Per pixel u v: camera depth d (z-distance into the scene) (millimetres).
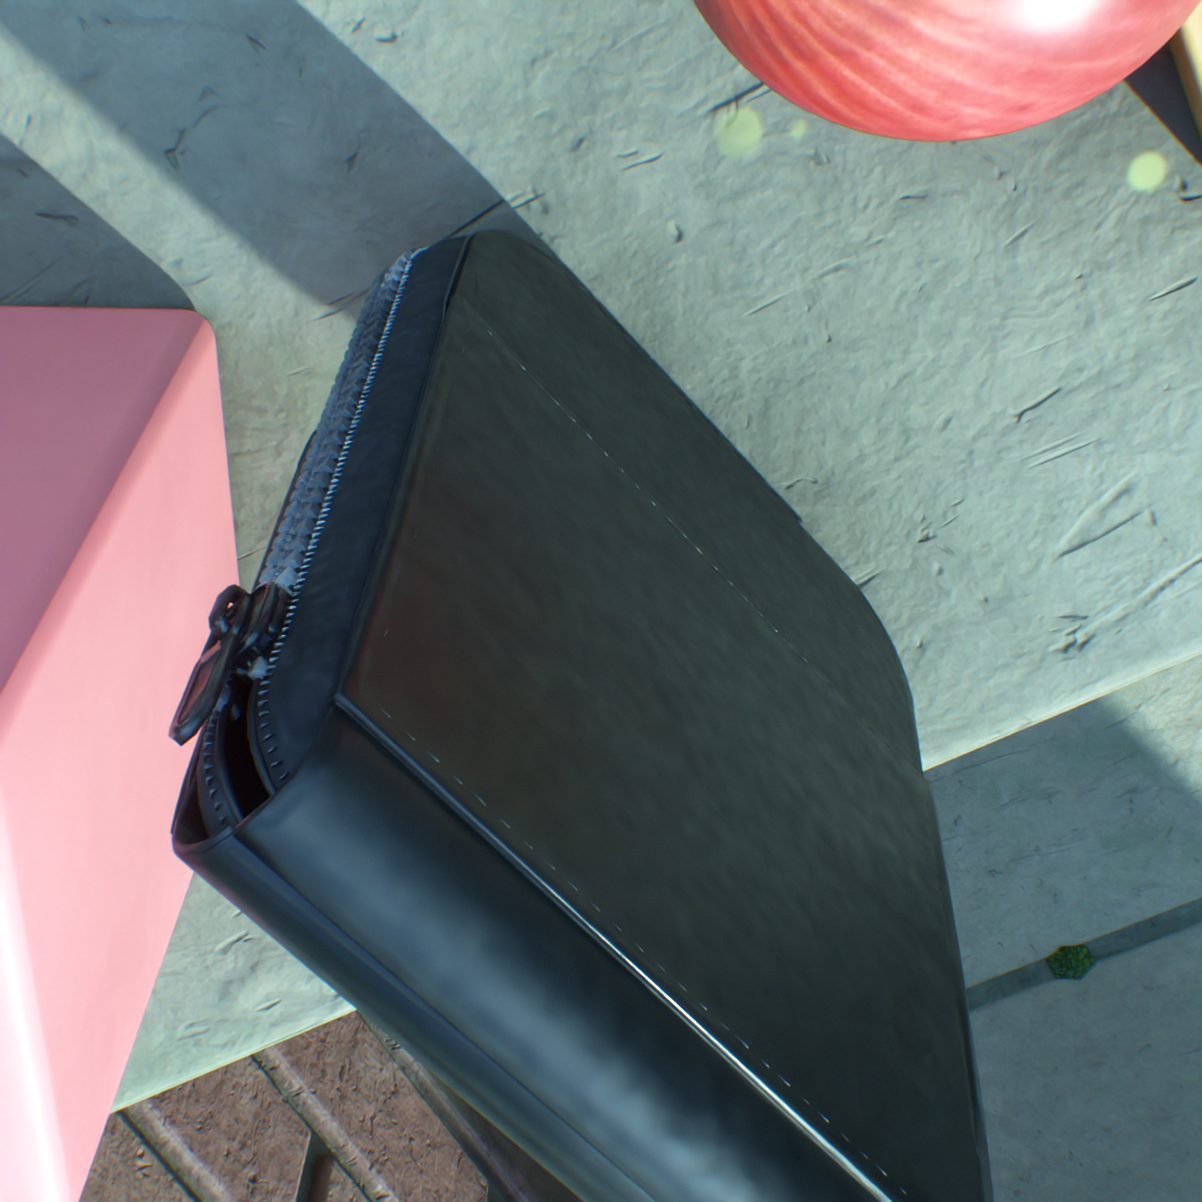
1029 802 1052
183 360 321
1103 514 349
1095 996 1111
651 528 287
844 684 318
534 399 281
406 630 214
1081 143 318
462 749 209
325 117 321
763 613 304
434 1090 870
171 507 310
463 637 222
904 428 343
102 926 278
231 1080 729
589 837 219
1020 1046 1131
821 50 245
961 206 324
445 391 258
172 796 314
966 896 1083
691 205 326
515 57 315
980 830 1061
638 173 323
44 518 273
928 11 238
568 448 280
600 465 286
